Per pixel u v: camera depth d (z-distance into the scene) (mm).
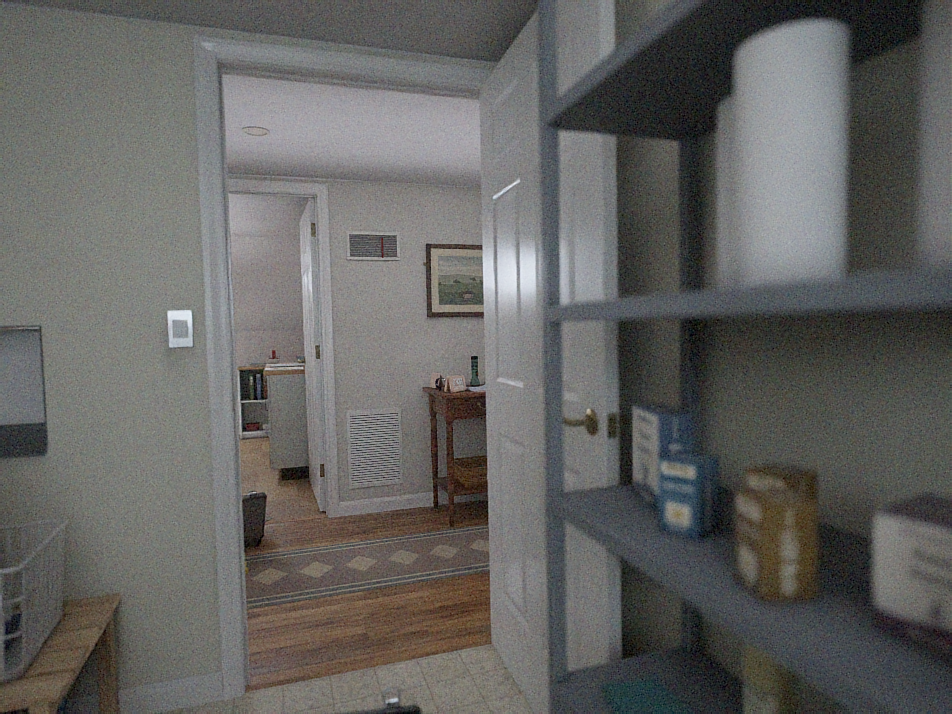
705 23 733
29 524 1655
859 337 893
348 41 1953
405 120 2704
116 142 1779
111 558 1821
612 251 1297
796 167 644
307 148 3083
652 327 1389
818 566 779
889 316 848
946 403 779
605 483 1318
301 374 4763
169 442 1857
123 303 1802
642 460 1082
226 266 1888
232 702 1911
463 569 2914
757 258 674
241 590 1964
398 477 3917
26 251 1721
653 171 1362
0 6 1677
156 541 1858
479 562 2997
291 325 7019
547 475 1134
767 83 655
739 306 646
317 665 2104
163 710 1872
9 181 1701
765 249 666
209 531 1904
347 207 3748
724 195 858
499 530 2071
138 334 1818
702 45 791
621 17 1462
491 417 2112
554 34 1084
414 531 3488
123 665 1844
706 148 1193
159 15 1768
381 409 3861
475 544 3247
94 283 1777
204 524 1899
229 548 1916
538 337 1669
